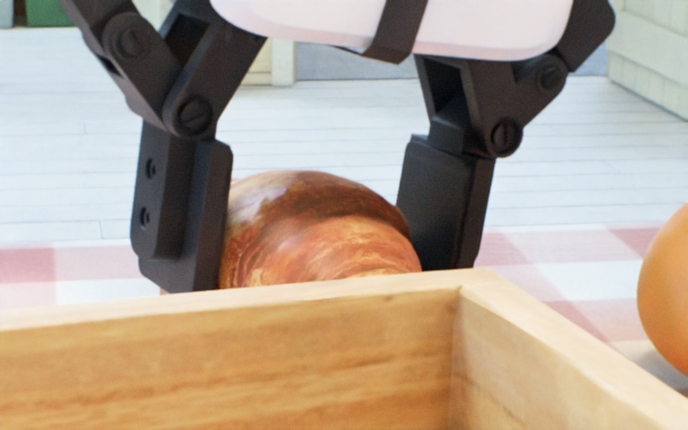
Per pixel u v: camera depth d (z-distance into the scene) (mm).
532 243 507
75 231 3231
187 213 388
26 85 4631
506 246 504
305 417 293
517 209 3447
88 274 469
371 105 4453
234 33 372
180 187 385
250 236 392
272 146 3963
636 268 484
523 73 425
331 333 289
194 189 384
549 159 3886
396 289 291
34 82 4676
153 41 368
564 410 260
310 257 385
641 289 381
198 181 382
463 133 421
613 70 4810
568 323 274
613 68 4809
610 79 4881
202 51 371
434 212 429
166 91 374
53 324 271
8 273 469
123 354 277
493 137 420
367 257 390
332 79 4780
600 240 512
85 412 278
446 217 425
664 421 234
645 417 236
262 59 4662
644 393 244
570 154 3939
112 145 3945
